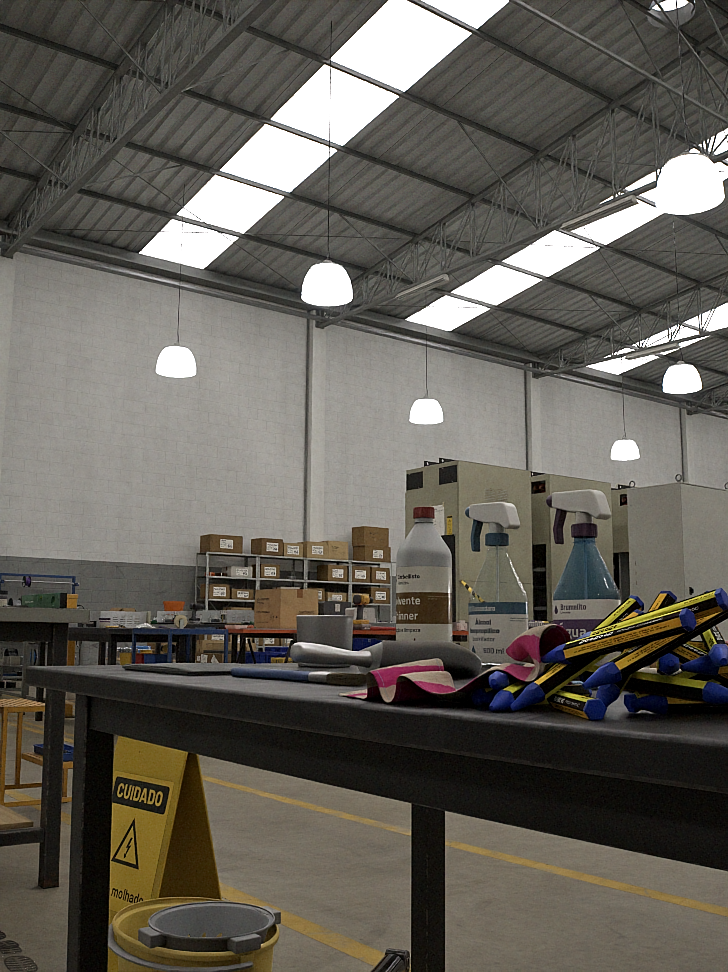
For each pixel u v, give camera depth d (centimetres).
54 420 1535.6
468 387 2102.5
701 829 50.9
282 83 1244.1
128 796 223.1
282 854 342.0
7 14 1081.1
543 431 2232.8
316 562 1790.7
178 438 1665.7
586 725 51.9
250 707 78.4
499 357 2172.8
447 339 2043.3
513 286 1878.8
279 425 1794.6
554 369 2269.5
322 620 131.4
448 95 1292.0
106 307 1612.2
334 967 225.7
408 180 1491.9
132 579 1584.6
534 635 63.4
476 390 2116.3
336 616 131.8
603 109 1323.4
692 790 51.6
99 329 1600.1
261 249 1660.3
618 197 1288.4
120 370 1614.7
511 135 1391.2
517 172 1460.2
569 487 1017.0
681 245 1756.7
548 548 991.5
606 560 1039.9
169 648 641.0
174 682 91.2
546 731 53.2
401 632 146.1
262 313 1800.6
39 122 1276.2
